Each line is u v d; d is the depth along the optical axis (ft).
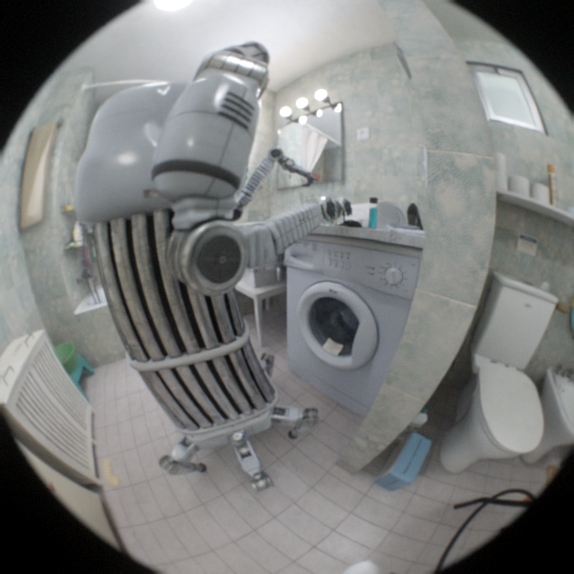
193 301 1.037
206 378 1.227
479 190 0.419
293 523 0.774
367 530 0.552
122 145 0.437
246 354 1.464
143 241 0.764
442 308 0.662
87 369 1.931
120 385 2.233
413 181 2.487
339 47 1.672
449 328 0.645
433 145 0.491
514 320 1.280
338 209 1.532
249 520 0.761
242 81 0.395
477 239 0.487
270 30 1.143
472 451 0.762
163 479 0.964
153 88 0.373
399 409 0.896
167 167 0.391
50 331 1.297
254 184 2.249
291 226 1.045
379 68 1.742
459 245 0.555
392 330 1.817
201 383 1.288
